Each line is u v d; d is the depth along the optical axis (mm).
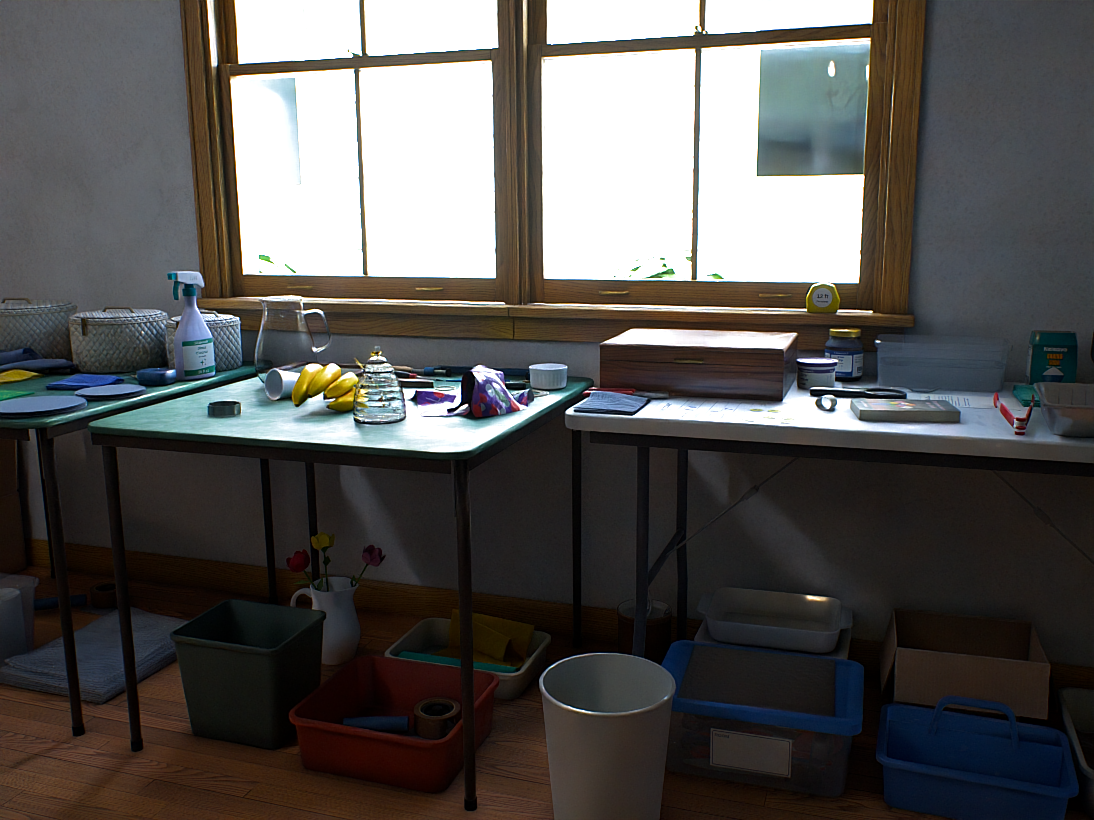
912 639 2376
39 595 3043
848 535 2429
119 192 2926
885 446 1753
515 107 2485
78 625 2820
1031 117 2139
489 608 2774
